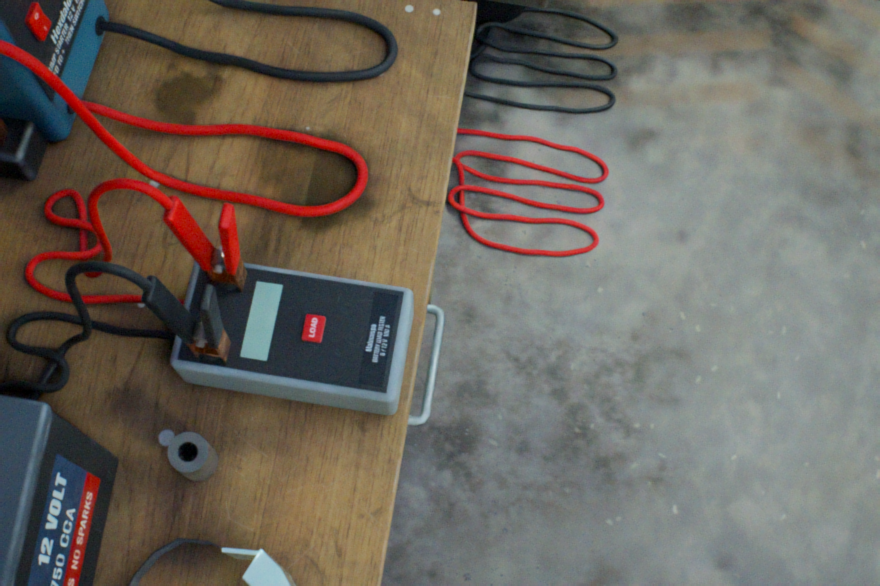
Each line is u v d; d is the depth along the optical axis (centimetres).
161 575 83.5
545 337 175.3
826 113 192.0
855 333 177.2
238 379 84.0
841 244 182.9
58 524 73.0
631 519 165.4
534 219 181.5
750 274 180.3
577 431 170.1
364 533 85.3
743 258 181.3
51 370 88.4
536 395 171.9
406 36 101.4
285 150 96.8
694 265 180.5
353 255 93.4
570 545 163.8
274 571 77.6
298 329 84.7
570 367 173.7
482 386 172.1
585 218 182.9
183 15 101.6
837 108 192.5
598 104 190.7
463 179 182.7
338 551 84.7
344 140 97.3
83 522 78.5
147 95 98.4
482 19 194.3
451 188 184.0
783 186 186.4
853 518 166.3
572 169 186.0
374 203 95.2
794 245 182.5
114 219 94.0
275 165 96.2
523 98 190.6
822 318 178.0
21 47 81.8
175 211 72.8
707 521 165.6
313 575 84.0
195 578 83.5
